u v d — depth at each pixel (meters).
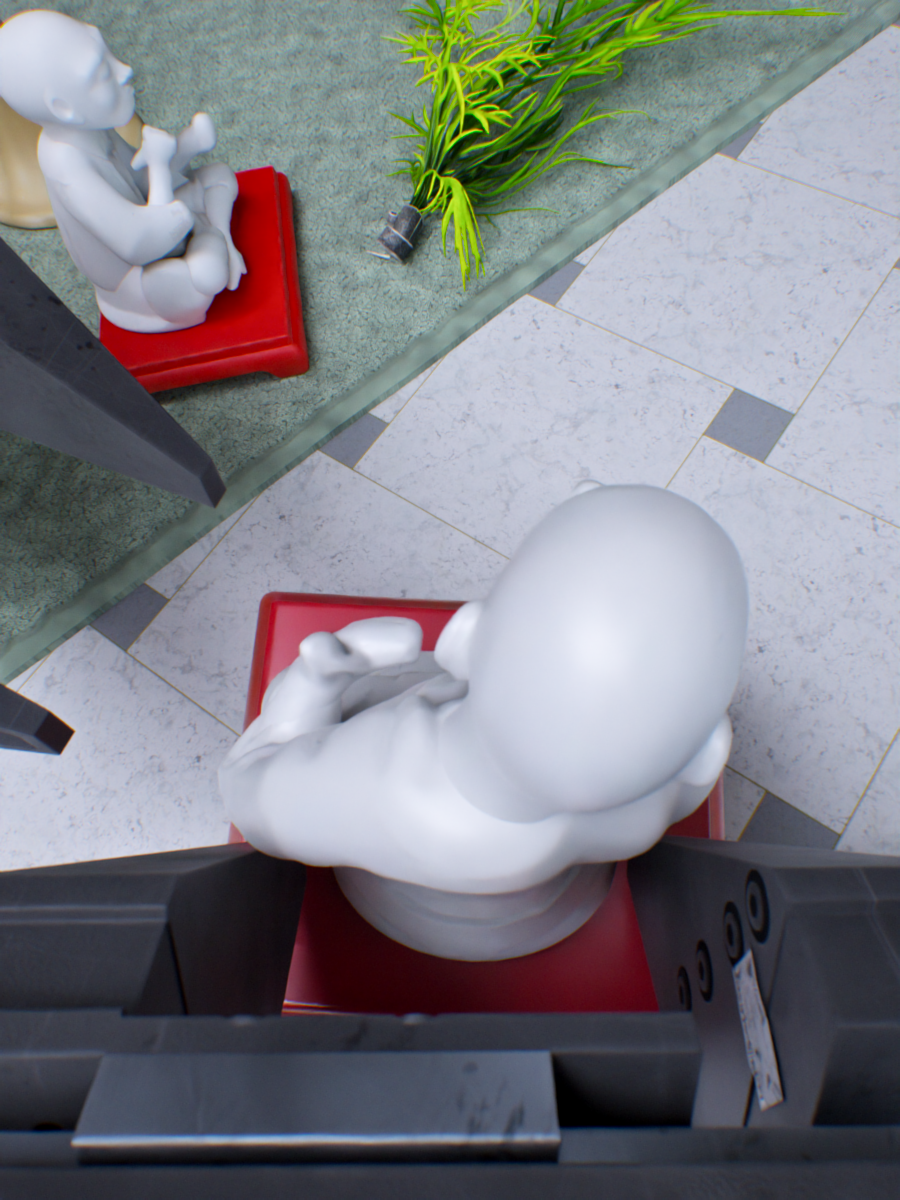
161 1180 0.074
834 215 0.364
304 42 0.445
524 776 0.088
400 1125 0.078
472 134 0.370
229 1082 0.082
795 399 0.332
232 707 0.311
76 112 0.282
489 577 0.319
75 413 0.183
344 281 0.378
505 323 0.364
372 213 0.392
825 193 0.370
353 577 0.326
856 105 0.387
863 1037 0.090
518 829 0.112
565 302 0.364
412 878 0.118
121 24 0.470
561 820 0.114
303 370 0.357
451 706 0.121
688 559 0.083
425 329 0.362
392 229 0.365
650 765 0.084
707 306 0.354
